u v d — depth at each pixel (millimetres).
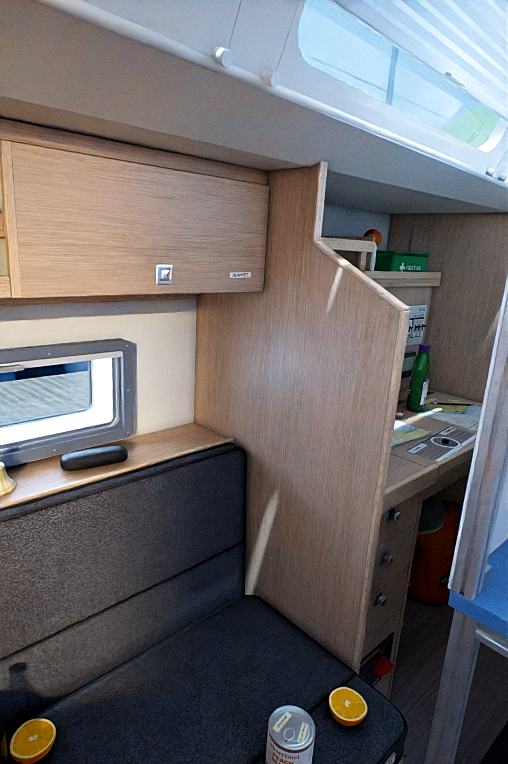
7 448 1160
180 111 753
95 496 1052
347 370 1067
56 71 614
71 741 954
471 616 887
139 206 943
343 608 1175
